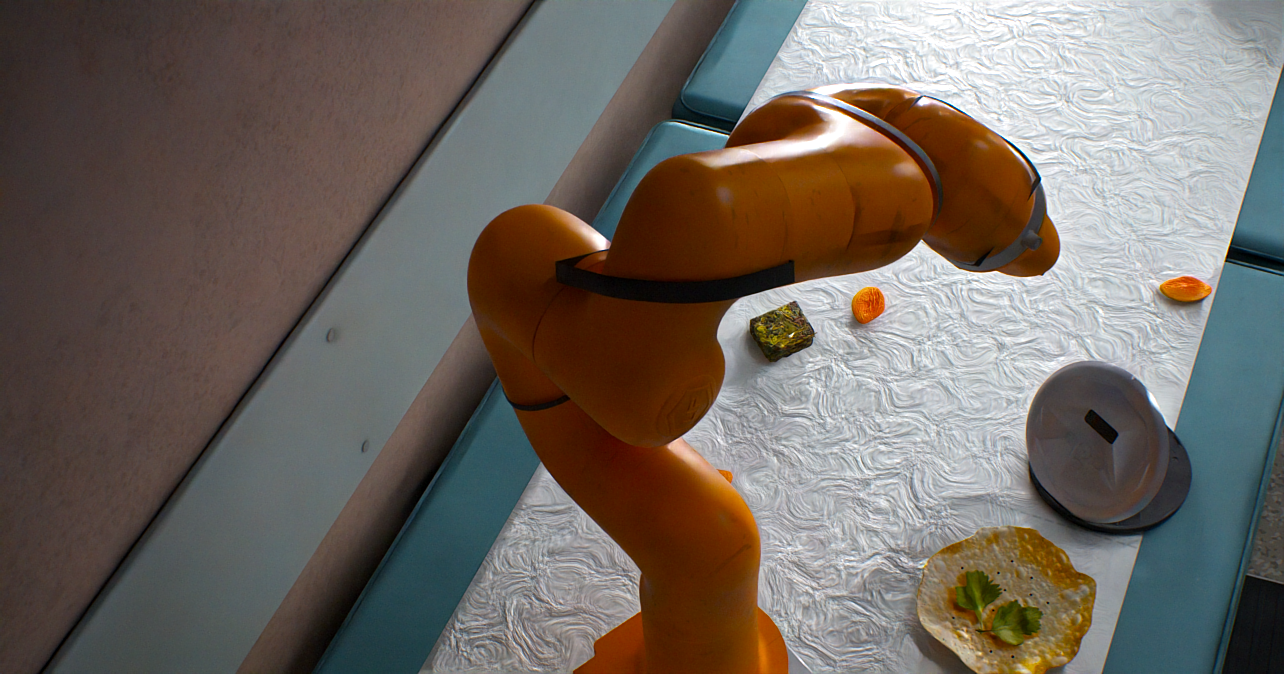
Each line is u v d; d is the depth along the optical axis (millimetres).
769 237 838
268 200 1121
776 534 1366
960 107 1680
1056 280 1524
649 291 832
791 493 1391
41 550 997
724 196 821
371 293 1273
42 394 955
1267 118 1644
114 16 919
